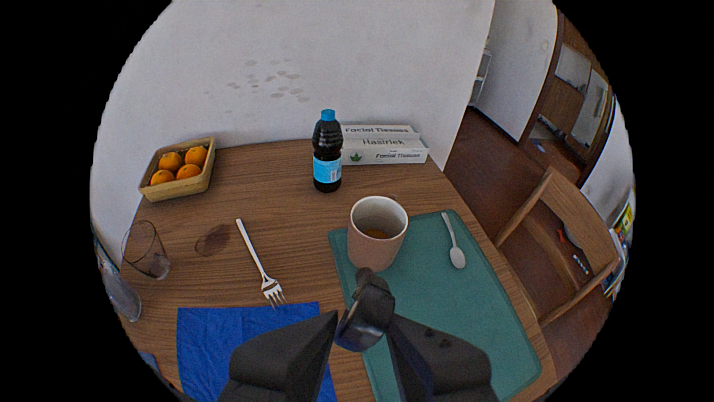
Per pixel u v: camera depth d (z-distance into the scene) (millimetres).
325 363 98
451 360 58
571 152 2612
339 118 615
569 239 1367
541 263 1227
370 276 138
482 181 1760
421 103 642
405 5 434
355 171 537
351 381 243
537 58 1729
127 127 409
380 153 544
